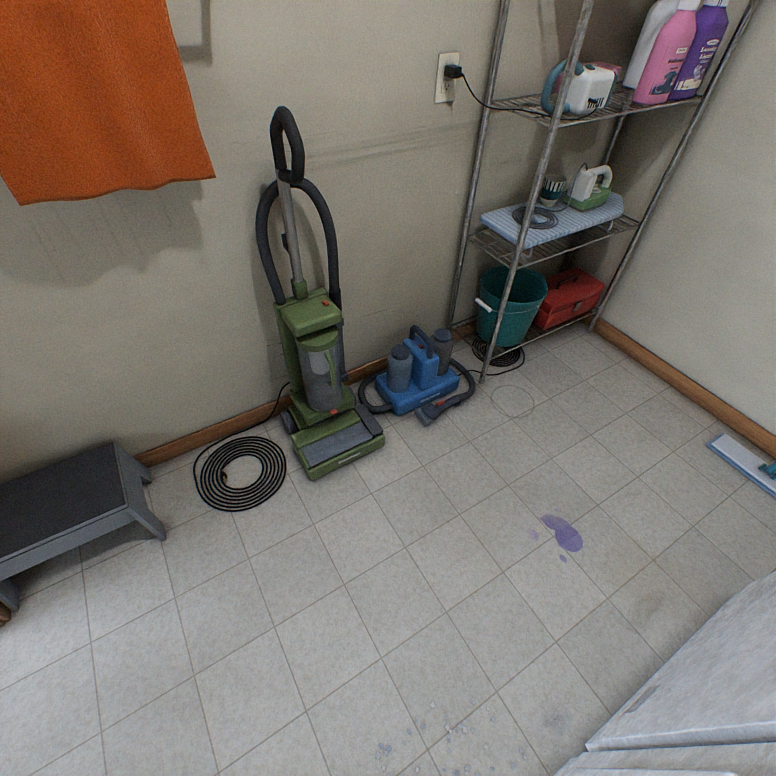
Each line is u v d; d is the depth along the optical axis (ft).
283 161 3.290
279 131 3.082
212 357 4.580
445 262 5.545
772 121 4.324
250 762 3.338
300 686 3.682
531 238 4.767
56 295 3.390
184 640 3.892
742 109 4.489
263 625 3.994
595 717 3.596
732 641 2.973
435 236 5.148
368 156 4.017
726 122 4.643
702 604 4.237
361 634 3.967
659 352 6.308
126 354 4.034
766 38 4.141
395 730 3.498
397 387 5.749
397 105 3.844
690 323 5.767
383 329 5.765
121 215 3.266
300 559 4.421
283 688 3.669
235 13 2.849
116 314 3.738
